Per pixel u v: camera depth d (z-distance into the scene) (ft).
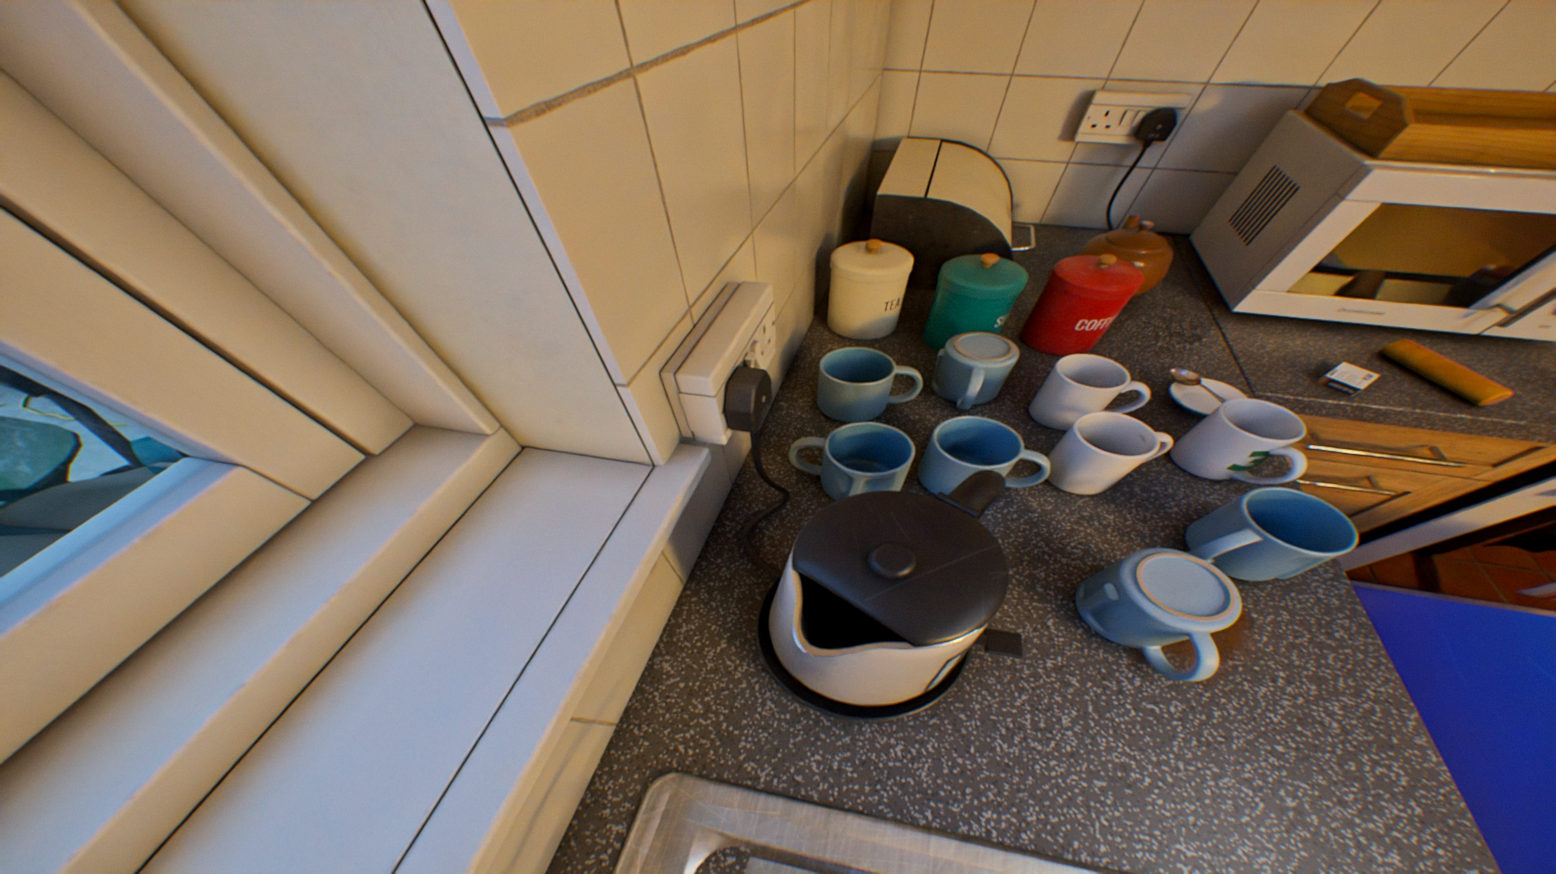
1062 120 2.993
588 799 1.227
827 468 1.706
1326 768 1.279
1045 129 3.049
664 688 1.404
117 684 0.774
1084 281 2.132
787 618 1.074
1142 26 2.575
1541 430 2.185
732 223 1.253
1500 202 2.044
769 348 1.438
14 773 0.693
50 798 0.674
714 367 1.056
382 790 0.759
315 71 0.536
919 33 2.765
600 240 0.758
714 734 1.326
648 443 1.129
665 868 1.133
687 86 0.889
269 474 0.914
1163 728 1.340
